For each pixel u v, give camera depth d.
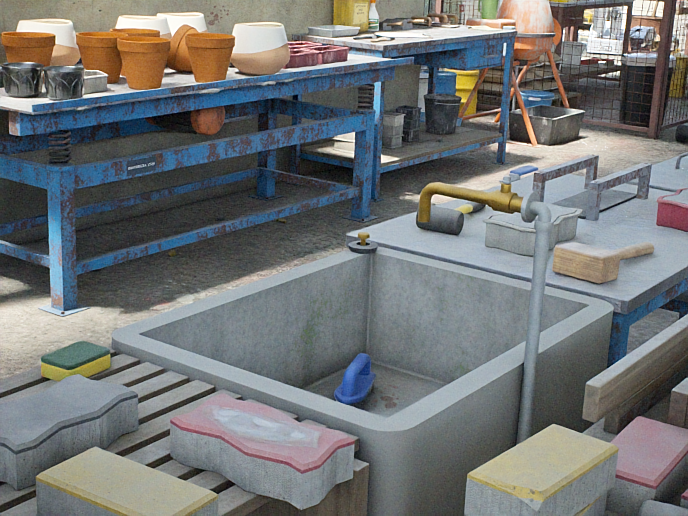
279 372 2.287
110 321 4.295
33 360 3.897
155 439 1.601
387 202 6.286
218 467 1.493
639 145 8.277
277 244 5.394
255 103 6.046
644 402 1.837
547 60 9.632
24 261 4.969
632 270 2.417
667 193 3.142
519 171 1.852
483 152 7.775
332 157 6.474
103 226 5.568
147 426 1.623
